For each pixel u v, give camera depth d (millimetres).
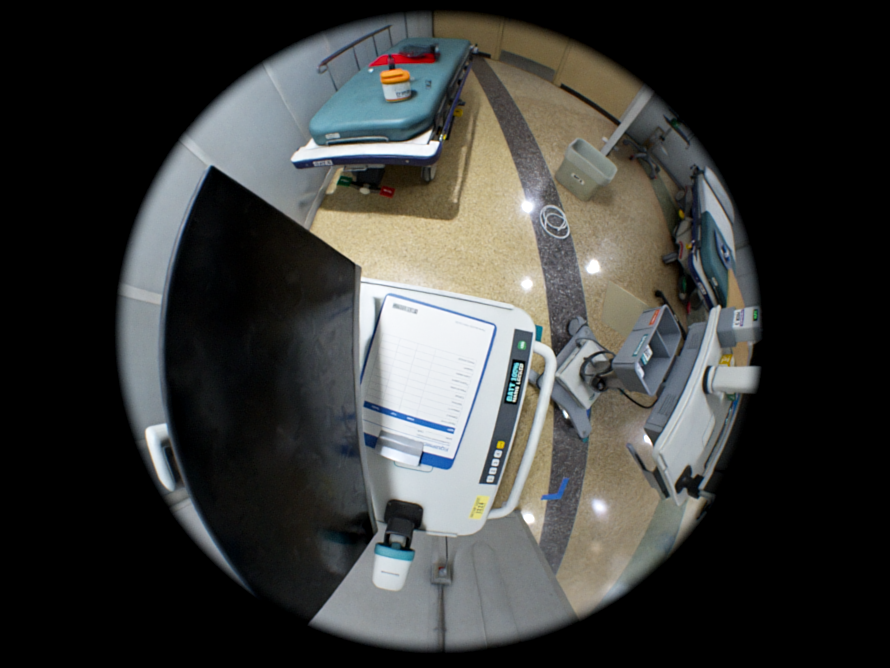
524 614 362
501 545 908
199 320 110
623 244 1454
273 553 114
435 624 339
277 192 993
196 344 107
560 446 1335
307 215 1381
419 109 740
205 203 97
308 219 1401
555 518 1279
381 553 260
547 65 1395
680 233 1248
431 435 456
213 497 85
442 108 904
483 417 463
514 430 461
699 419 343
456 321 474
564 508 1286
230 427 129
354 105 752
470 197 1474
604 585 1108
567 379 1082
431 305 478
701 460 328
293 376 223
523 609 396
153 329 402
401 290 484
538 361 1383
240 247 147
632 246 1454
